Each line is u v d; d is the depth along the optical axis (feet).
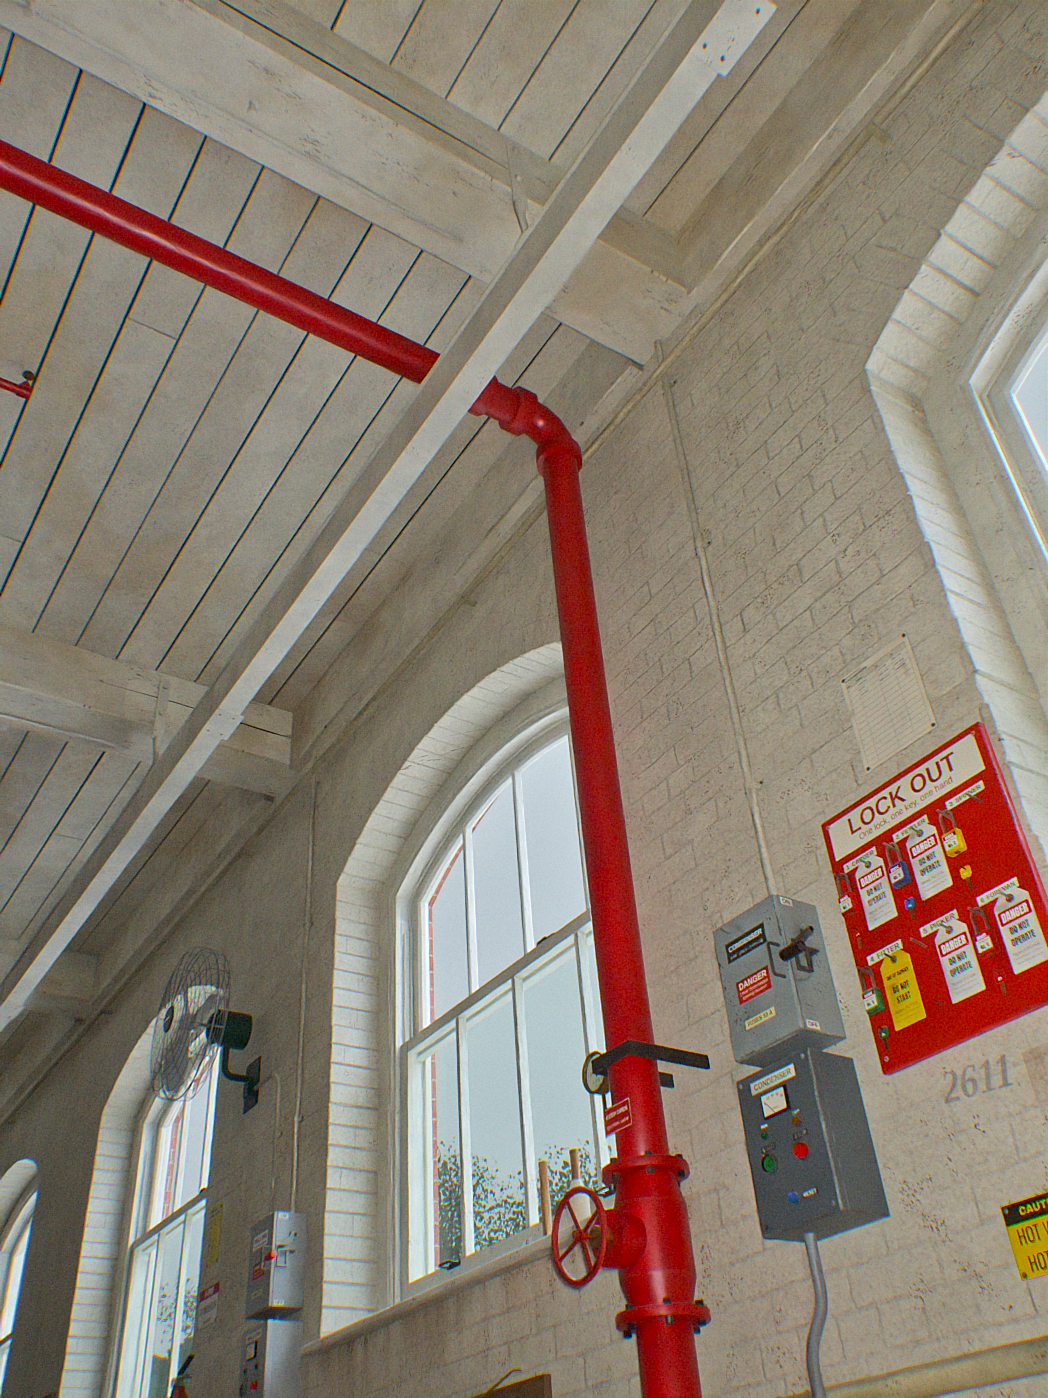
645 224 12.869
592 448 13.303
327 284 13.342
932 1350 6.949
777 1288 8.011
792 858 9.045
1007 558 9.000
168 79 10.564
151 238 11.120
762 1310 8.065
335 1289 13.407
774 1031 8.112
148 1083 22.720
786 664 9.747
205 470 15.339
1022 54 9.502
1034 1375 6.261
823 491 9.989
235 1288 15.287
